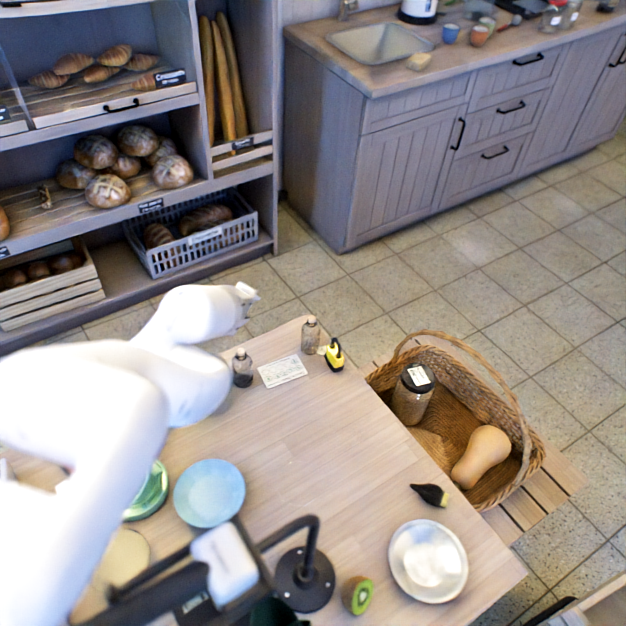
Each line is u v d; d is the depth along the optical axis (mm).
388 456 973
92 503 356
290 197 2894
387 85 1980
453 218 2939
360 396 1054
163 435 443
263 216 2570
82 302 2217
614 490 1943
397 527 890
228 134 2211
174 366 578
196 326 655
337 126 2228
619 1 2623
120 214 2009
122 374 426
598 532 1839
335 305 2465
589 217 3008
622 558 1789
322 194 2551
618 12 2539
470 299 2537
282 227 2813
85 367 423
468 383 1400
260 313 2407
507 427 1397
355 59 2101
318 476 940
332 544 867
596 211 3049
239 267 2596
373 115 2088
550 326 2450
